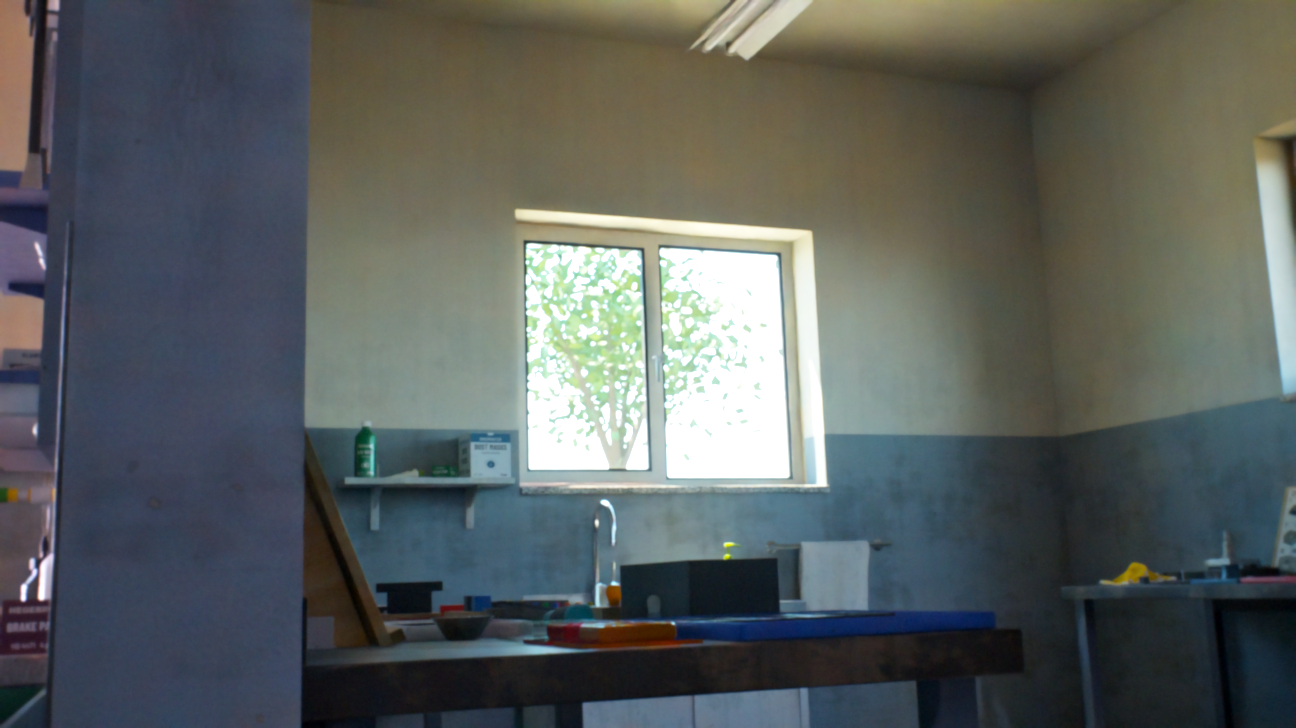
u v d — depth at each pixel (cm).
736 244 516.1
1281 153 447.2
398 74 459.1
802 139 514.6
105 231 86.1
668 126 494.1
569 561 450.1
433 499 437.0
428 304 448.3
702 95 501.8
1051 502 526.6
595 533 446.6
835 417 497.8
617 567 456.0
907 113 535.0
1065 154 535.6
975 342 527.1
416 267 449.1
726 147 501.5
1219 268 455.9
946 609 500.4
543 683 101.3
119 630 82.2
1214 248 458.4
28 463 150.2
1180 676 466.9
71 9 95.6
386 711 96.7
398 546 430.1
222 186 89.3
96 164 86.6
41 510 393.9
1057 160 540.3
